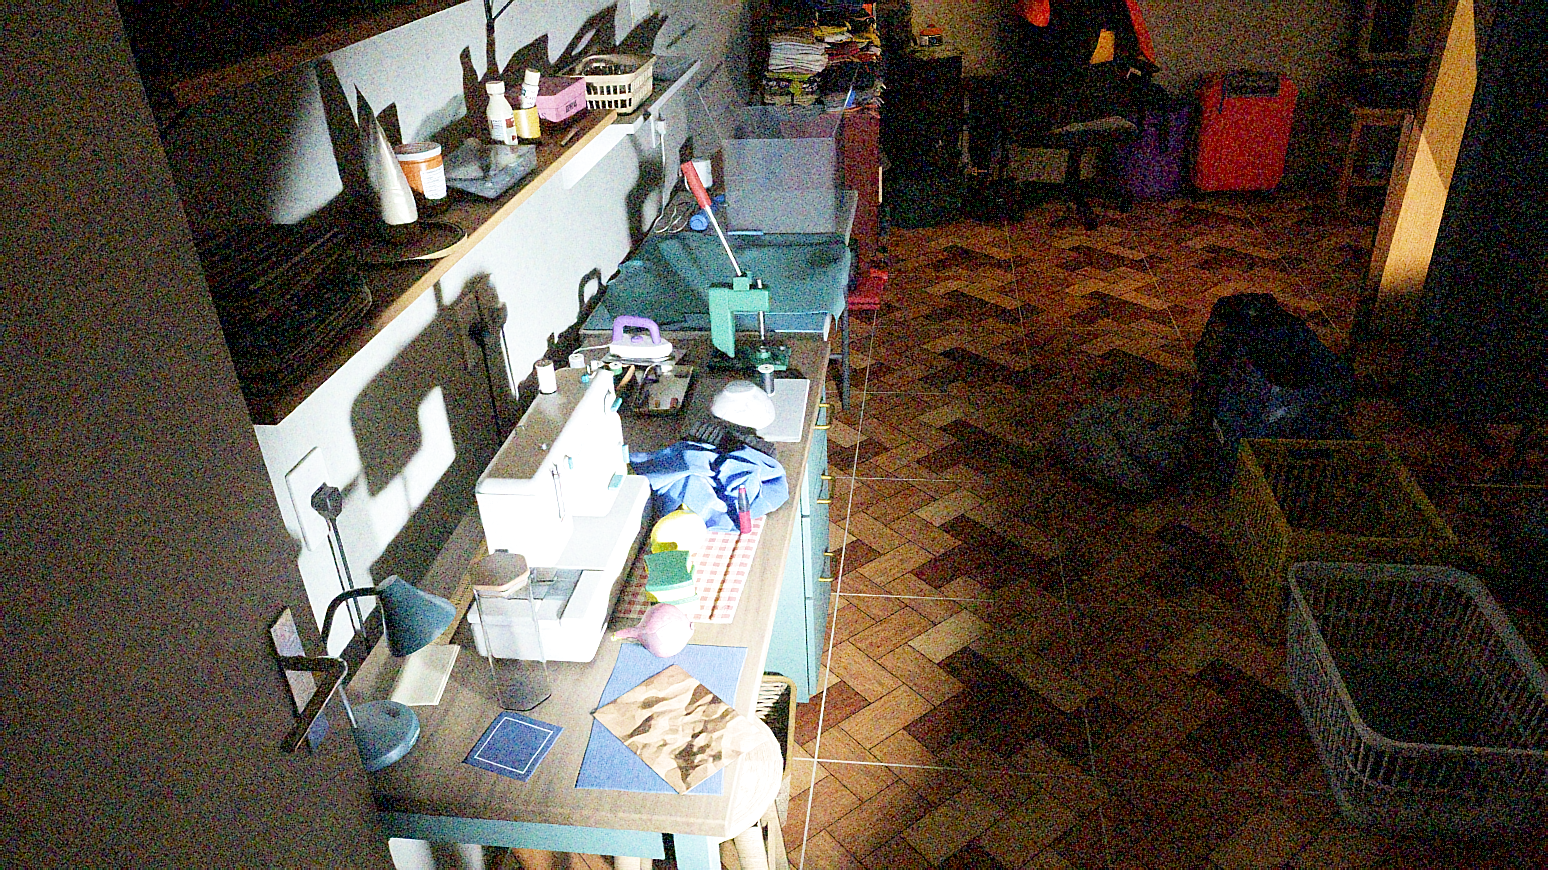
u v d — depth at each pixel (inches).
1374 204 211.11
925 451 136.15
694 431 76.44
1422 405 116.67
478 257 79.15
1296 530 110.43
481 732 55.00
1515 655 85.14
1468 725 90.43
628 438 81.35
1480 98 104.00
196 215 48.67
